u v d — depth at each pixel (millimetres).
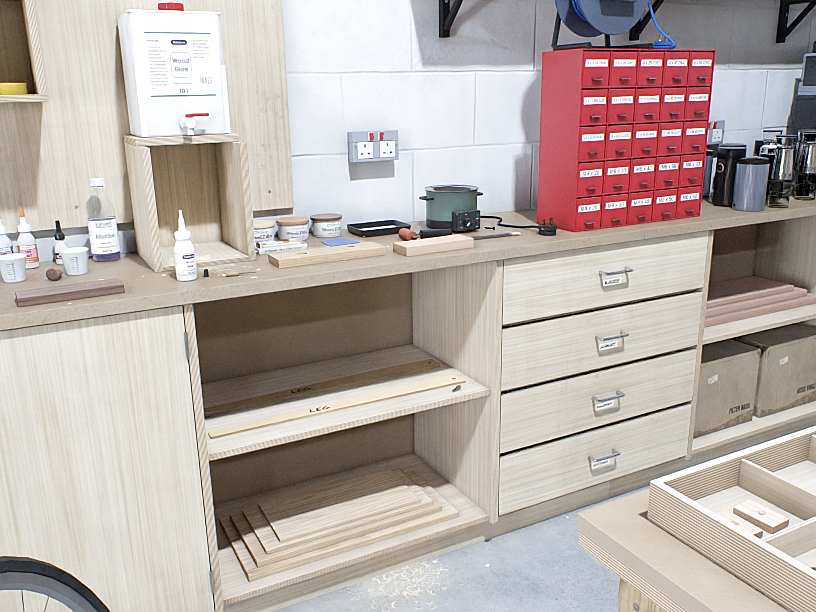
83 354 1506
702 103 2205
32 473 1516
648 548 656
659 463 2422
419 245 1843
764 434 2747
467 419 2182
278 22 1975
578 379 2162
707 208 2456
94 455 1565
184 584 1735
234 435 1801
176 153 1911
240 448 1744
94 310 1481
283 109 2037
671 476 697
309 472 2365
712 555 636
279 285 1650
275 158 2059
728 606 581
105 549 1626
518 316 2003
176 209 1945
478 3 2251
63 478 1547
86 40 1778
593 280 2096
